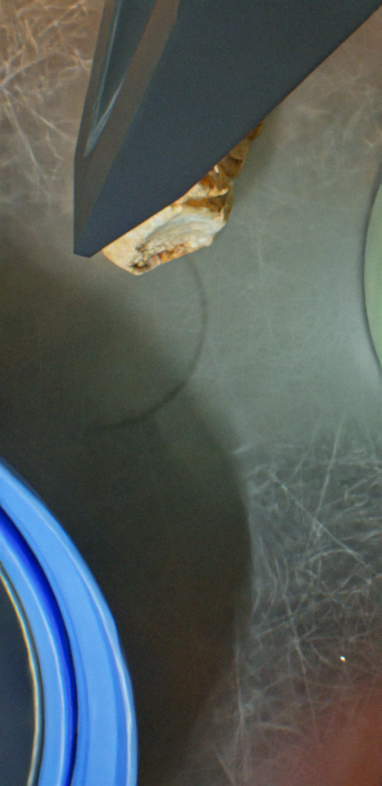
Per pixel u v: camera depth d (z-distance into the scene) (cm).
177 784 33.7
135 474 32.7
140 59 9.4
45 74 31.2
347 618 35.5
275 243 34.0
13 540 30.4
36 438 31.6
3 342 31.2
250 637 34.3
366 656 35.8
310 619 35.0
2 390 31.2
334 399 34.9
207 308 33.3
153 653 33.2
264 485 34.2
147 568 33.0
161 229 31.3
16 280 31.2
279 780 34.9
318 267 34.5
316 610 35.1
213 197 31.5
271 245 33.9
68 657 31.3
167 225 31.2
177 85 9.0
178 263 32.9
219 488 33.7
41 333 31.5
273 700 34.7
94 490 32.3
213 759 34.1
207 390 33.4
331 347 34.8
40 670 31.5
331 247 34.6
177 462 33.2
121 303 32.3
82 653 30.8
